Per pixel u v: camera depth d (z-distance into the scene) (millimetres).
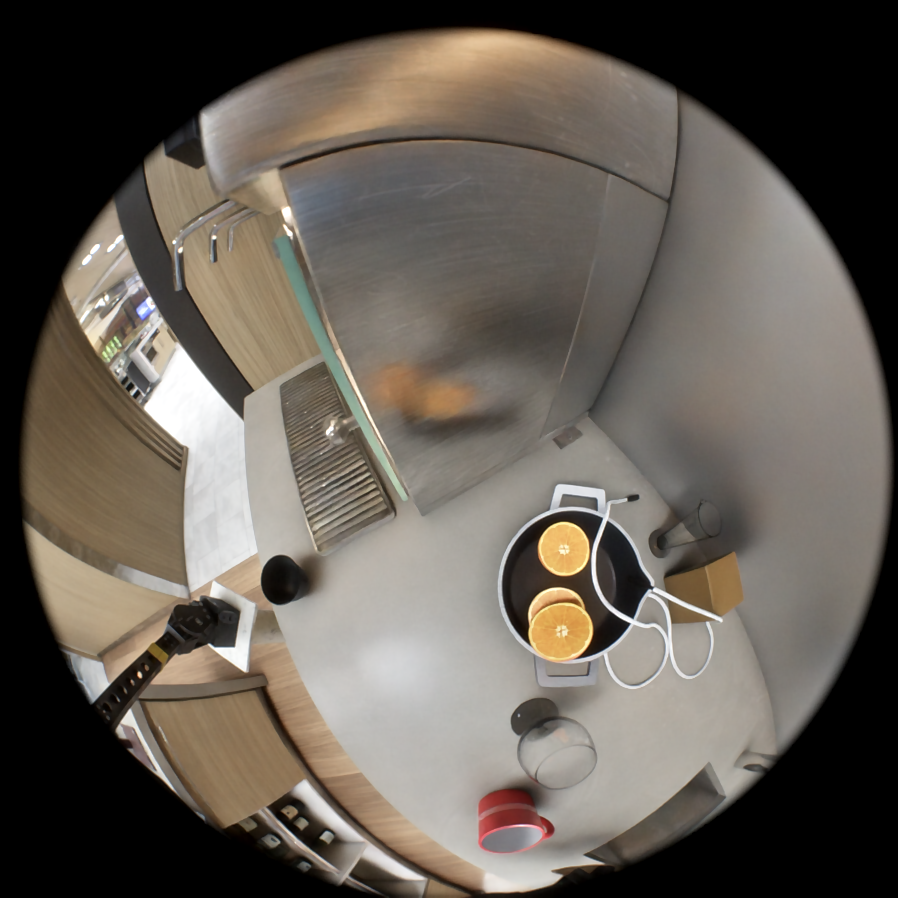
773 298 86
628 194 110
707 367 213
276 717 752
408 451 243
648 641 265
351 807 460
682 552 324
